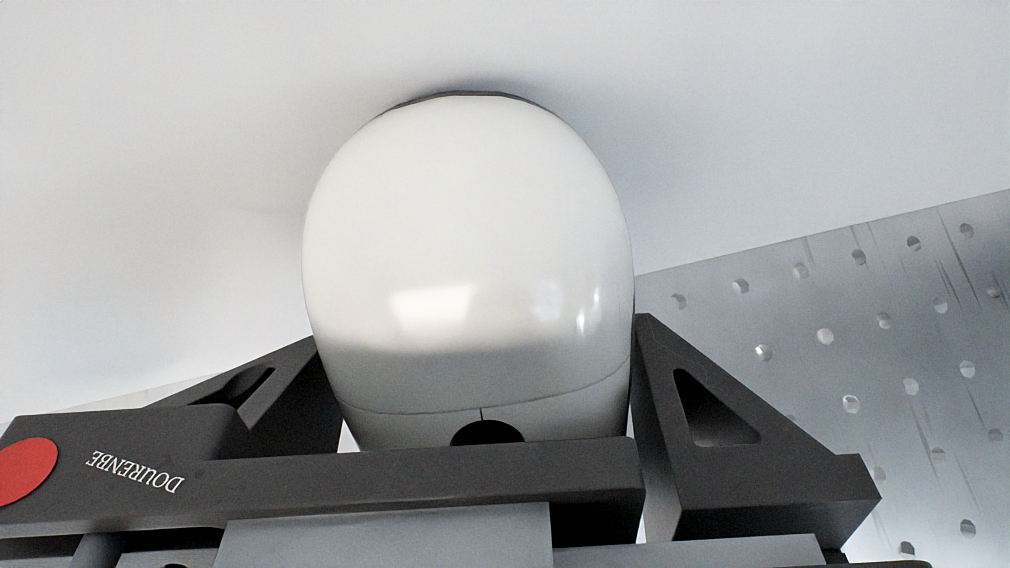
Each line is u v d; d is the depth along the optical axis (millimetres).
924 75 188
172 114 109
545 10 108
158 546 78
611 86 142
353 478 73
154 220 147
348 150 99
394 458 74
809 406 409
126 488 73
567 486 70
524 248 94
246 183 141
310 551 69
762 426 103
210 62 98
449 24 105
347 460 74
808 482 95
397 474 73
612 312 101
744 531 99
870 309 434
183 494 72
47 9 80
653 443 111
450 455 74
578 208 96
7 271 154
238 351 318
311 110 119
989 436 433
